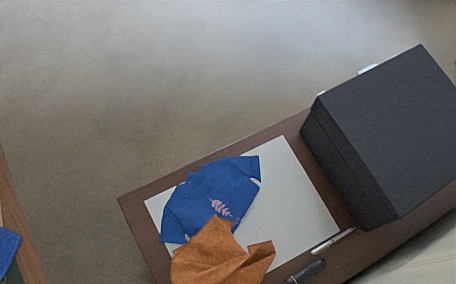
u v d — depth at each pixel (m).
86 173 1.587
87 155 1.614
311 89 1.789
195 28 1.871
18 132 1.631
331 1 1.990
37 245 1.468
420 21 1.992
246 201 0.940
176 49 1.822
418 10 2.021
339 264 0.910
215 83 1.769
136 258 1.480
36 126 1.646
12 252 0.746
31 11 1.865
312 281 0.893
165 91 1.741
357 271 0.906
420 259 0.736
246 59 1.824
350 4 1.993
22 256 0.750
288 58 1.841
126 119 1.682
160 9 1.902
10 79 1.721
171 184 0.957
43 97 1.697
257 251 0.889
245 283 0.862
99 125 1.665
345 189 0.929
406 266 0.753
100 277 1.444
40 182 1.560
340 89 0.861
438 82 0.888
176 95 1.737
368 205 0.860
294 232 0.932
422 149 0.822
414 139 0.829
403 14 1.999
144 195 0.944
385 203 0.791
